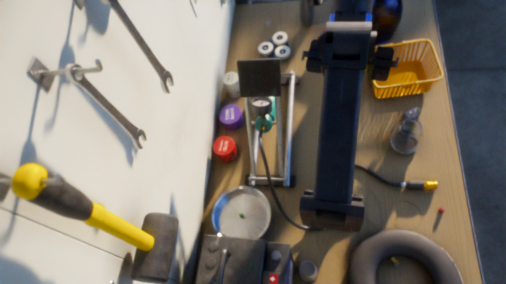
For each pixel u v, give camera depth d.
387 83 1.078
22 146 0.401
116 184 0.578
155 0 0.710
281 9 1.286
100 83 0.536
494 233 1.686
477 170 1.824
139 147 0.541
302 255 0.901
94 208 0.435
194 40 0.919
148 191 0.681
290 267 0.812
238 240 0.765
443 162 0.949
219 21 1.137
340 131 0.511
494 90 2.002
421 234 0.879
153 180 0.700
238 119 1.063
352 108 0.508
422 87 1.053
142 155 0.658
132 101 0.624
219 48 1.137
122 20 0.510
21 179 0.345
